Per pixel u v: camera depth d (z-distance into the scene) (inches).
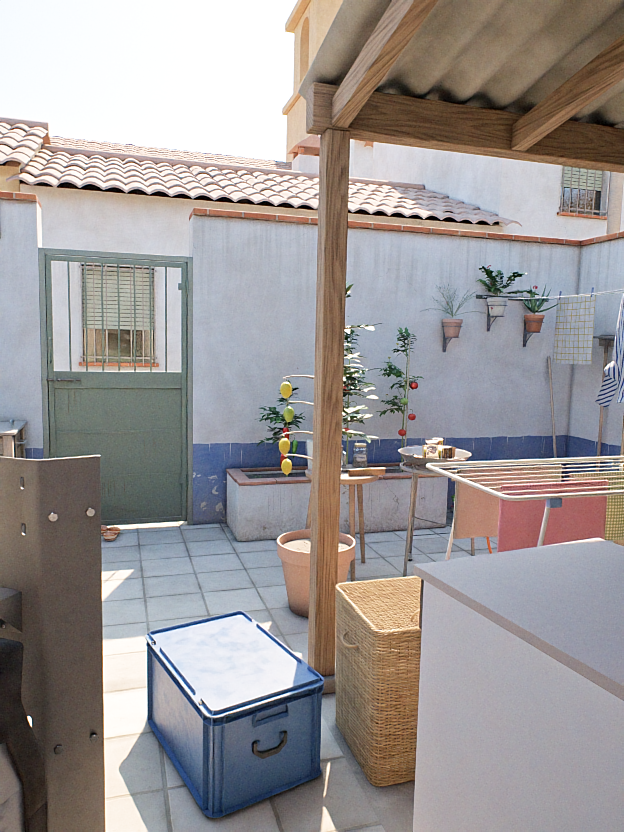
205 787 71.44
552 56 83.66
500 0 72.40
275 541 171.23
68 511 45.26
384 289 193.97
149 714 88.20
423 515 185.48
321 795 75.14
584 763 40.70
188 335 178.26
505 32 79.88
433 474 138.25
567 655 41.75
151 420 178.47
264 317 184.03
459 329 195.80
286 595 134.64
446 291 200.19
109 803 73.06
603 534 85.01
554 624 46.17
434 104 92.00
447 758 54.20
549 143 98.27
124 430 176.48
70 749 47.19
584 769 40.71
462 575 55.69
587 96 81.95
